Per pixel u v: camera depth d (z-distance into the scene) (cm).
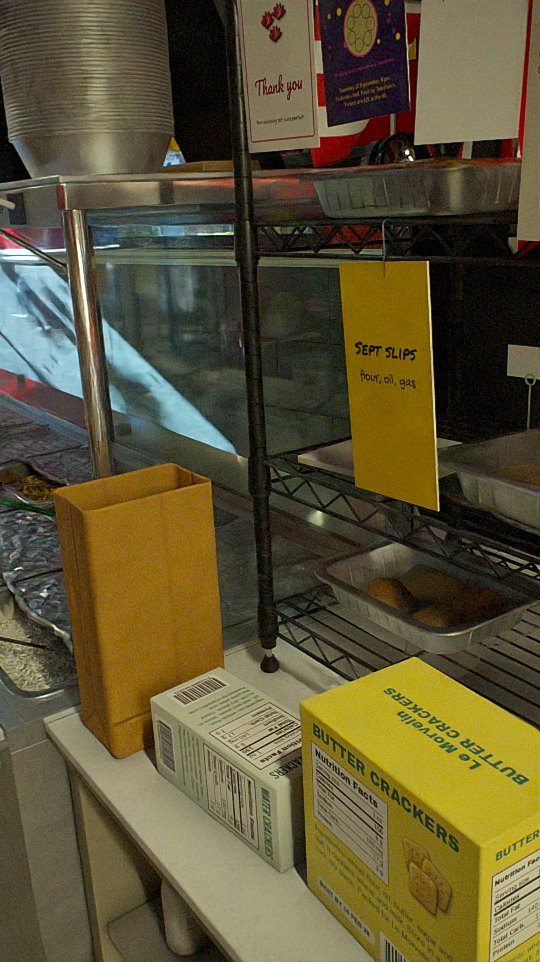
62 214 86.4
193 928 97.6
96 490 89.4
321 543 141.1
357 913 64.2
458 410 111.6
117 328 451.3
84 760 88.5
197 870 73.1
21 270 501.8
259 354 91.9
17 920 114.7
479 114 61.3
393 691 65.9
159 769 85.6
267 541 98.2
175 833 77.6
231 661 106.3
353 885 63.9
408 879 57.2
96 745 90.9
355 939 65.5
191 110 123.2
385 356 74.9
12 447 207.0
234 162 85.9
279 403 382.3
